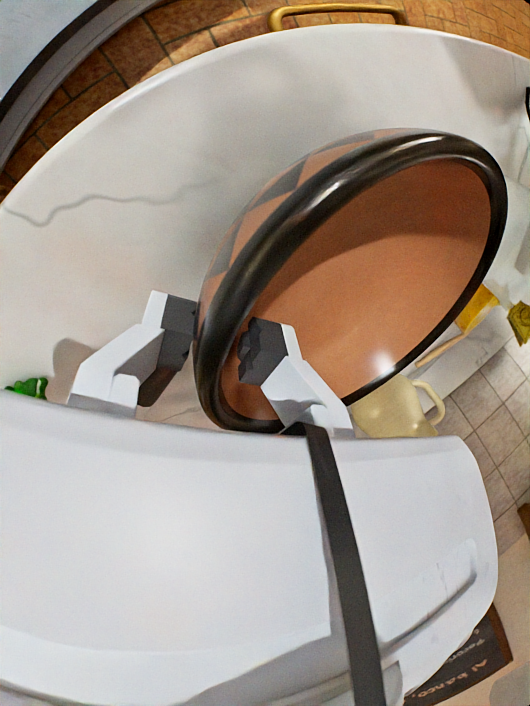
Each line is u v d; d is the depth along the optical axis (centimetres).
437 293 12.3
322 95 6.3
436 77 5.7
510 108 6.8
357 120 7.5
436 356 48.0
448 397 47.9
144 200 7.5
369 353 15.2
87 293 9.1
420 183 6.8
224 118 6.2
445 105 7.1
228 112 6.1
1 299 6.9
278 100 6.2
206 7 27.0
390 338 14.7
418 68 5.3
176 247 9.5
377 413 30.6
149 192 7.3
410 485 5.5
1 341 8.1
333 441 5.5
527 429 37.2
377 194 7.5
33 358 9.8
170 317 6.9
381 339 14.9
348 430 6.9
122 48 31.4
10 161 41.3
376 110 7.2
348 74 5.6
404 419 29.2
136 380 5.2
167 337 6.8
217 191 8.4
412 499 5.2
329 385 14.9
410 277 12.4
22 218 5.5
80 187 6.0
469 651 17.1
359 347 15.1
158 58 39.3
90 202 6.5
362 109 7.1
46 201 5.7
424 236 10.0
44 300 8.2
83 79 34.5
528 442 36.0
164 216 8.3
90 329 10.4
